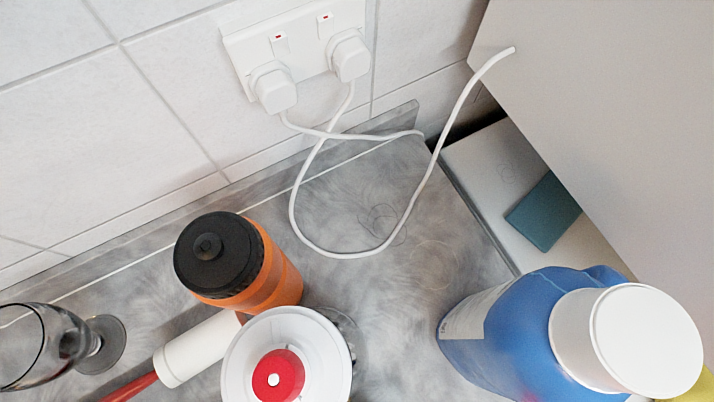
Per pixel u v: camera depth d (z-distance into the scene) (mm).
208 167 422
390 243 506
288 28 282
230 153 419
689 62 228
